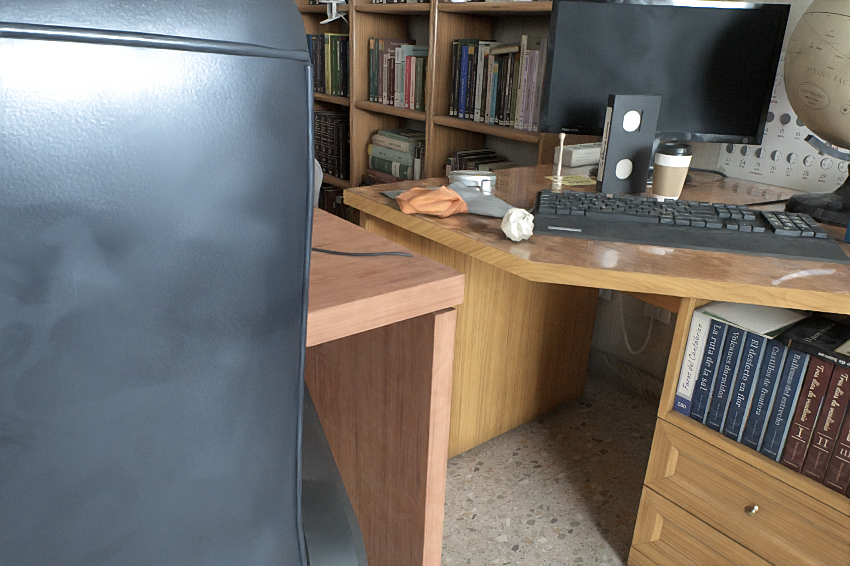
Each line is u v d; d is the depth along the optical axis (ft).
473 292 4.793
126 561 0.886
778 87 4.794
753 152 5.031
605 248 2.989
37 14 0.581
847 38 3.176
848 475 3.066
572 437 5.613
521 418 5.726
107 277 0.691
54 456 0.758
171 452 0.845
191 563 0.955
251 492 0.968
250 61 0.699
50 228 0.641
